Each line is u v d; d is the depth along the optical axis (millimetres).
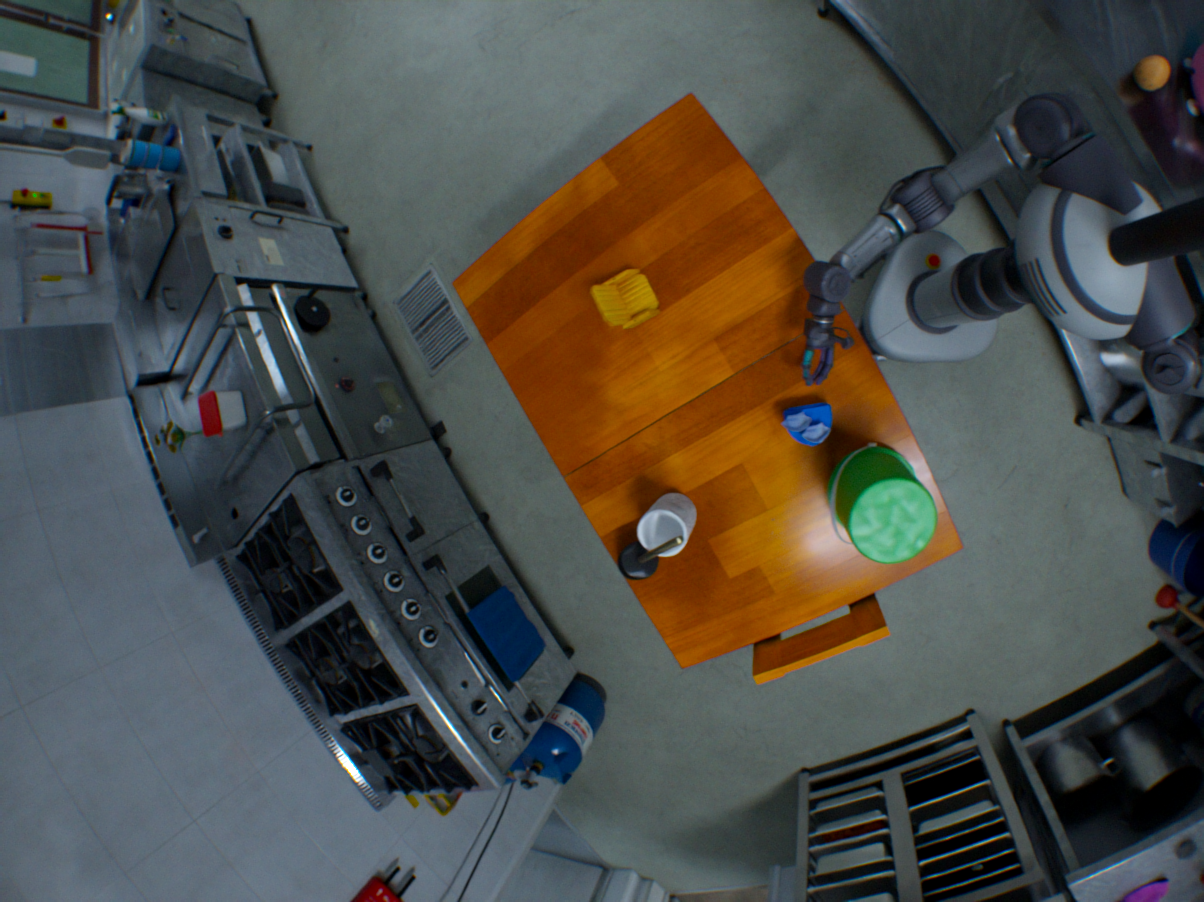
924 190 596
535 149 1699
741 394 912
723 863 2147
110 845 687
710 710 1954
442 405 2071
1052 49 548
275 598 1435
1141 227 323
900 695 1667
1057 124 379
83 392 1216
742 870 2120
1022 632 1459
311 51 1957
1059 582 1381
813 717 1807
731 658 1871
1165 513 971
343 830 1355
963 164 530
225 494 1454
